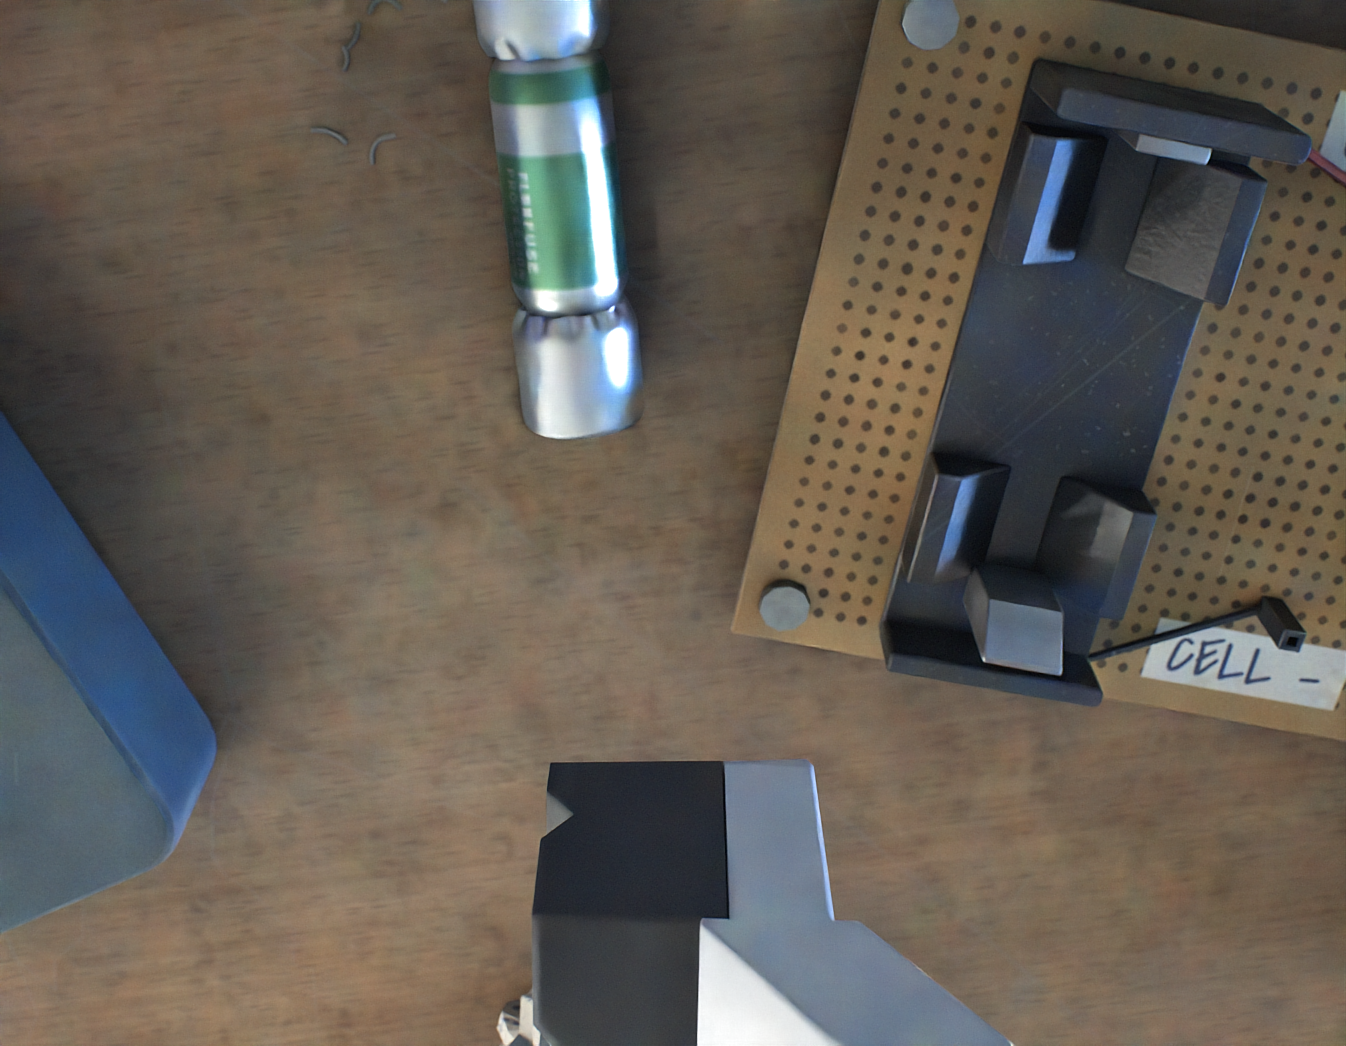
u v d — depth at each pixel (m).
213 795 0.223
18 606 0.188
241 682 0.217
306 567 0.211
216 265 0.196
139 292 0.197
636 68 0.188
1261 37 0.177
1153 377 0.190
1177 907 0.230
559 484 0.207
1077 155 0.177
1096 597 0.193
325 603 0.212
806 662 0.216
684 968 0.087
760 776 0.097
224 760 0.221
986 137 0.181
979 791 0.223
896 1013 0.078
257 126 0.190
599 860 0.090
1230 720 0.208
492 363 0.201
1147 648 0.204
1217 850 0.227
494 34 0.175
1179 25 0.177
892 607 0.201
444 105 0.189
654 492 0.207
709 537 0.209
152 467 0.206
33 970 0.233
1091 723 0.219
